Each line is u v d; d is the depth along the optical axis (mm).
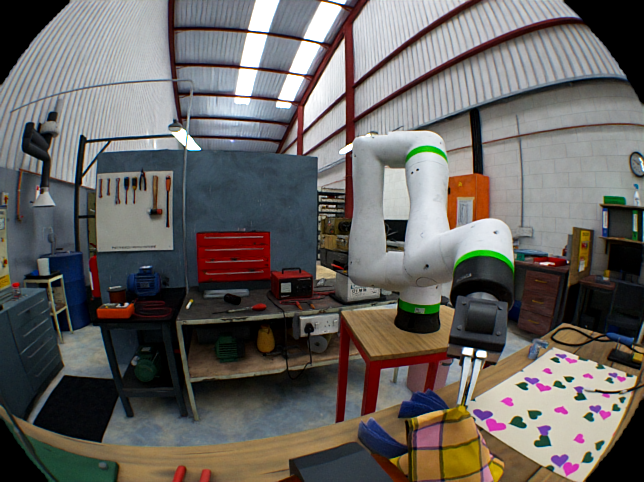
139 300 1510
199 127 13094
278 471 301
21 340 986
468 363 284
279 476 291
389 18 5241
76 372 1499
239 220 2048
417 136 718
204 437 1195
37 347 1173
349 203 7648
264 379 1860
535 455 245
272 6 6253
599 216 2005
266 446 352
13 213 1543
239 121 13118
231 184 1992
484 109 3427
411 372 1702
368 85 6582
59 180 2445
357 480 178
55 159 2323
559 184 2501
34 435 185
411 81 4813
